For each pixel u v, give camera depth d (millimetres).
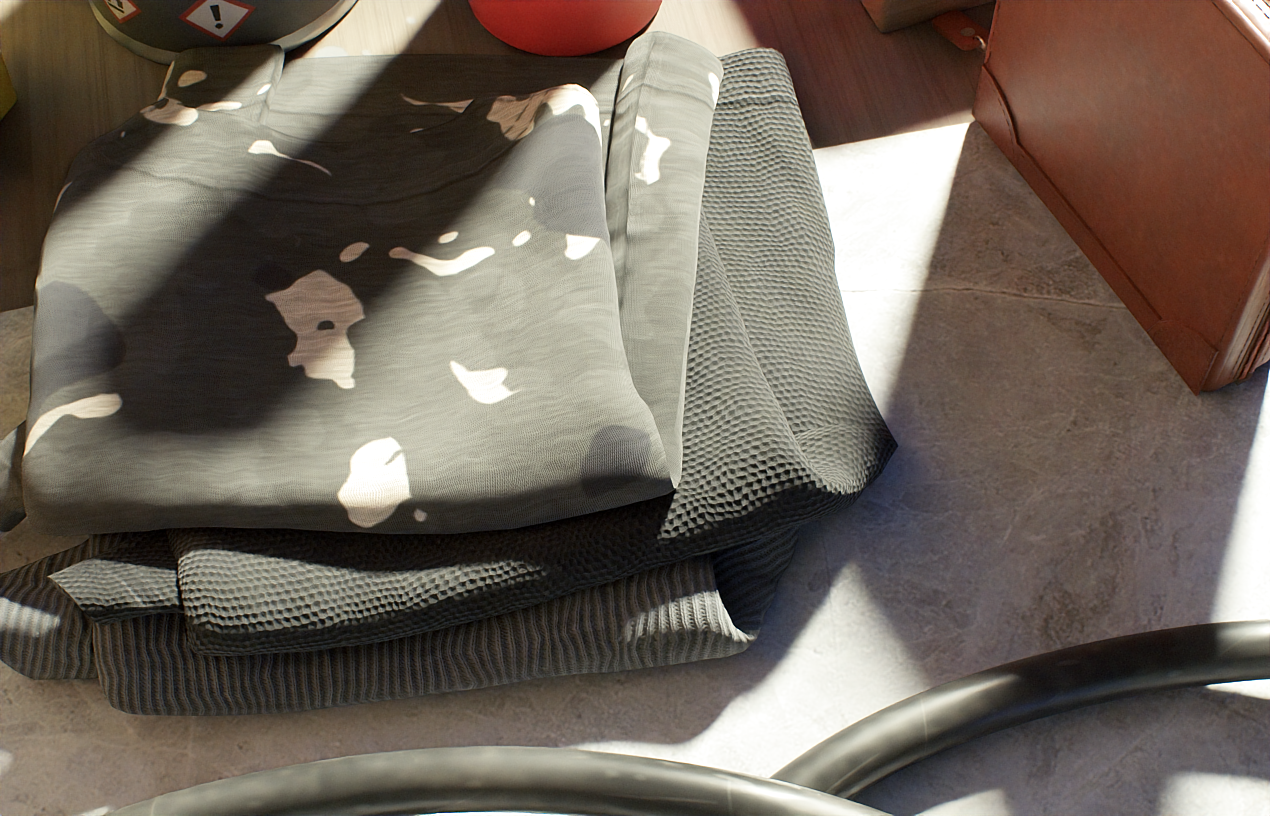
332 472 426
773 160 501
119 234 468
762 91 512
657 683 441
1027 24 468
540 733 435
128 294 456
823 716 437
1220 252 436
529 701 439
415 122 510
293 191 487
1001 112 499
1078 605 449
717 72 510
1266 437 469
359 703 432
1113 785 428
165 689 424
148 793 428
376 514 424
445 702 439
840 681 441
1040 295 489
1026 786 428
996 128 506
